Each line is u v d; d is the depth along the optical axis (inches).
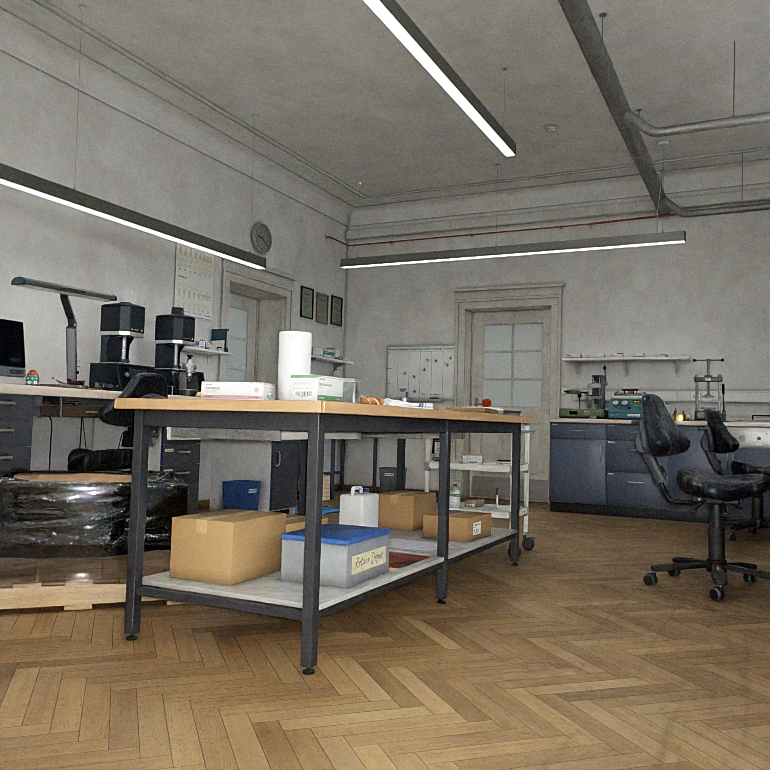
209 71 224.51
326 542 108.87
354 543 109.32
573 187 318.18
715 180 296.68
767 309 287.01
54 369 216.47
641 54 207.73
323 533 113.55
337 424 101.92
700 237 298.70
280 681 92.98
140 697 86.65
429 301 347.26
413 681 94.26
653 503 276.10
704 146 272.75
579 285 318.00
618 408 288.55
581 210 317.19
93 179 229.07
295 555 110.93
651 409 159.51
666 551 203.37
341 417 102.89
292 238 325.26
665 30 195.25
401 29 153.64
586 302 316.32
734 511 264.49
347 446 361.23
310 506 96.84
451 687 92.51
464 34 199.34
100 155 231.51
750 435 263.74
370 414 105.56
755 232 290.39
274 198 313.32
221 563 108.49
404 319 352.20
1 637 108.81
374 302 359.57
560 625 123.22
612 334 310.97
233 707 84.26
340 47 207.92
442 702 87.44
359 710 84.30
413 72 221.27
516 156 286.90
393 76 224.13
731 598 147.77
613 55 208.58
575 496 288.20
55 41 208.98
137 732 77.07
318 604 97.03
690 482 151.98
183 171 264.33
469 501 198.65
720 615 133.65
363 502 152.18
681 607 138.72
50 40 208.66
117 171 237.51
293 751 73.47
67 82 220.18
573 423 290.23
